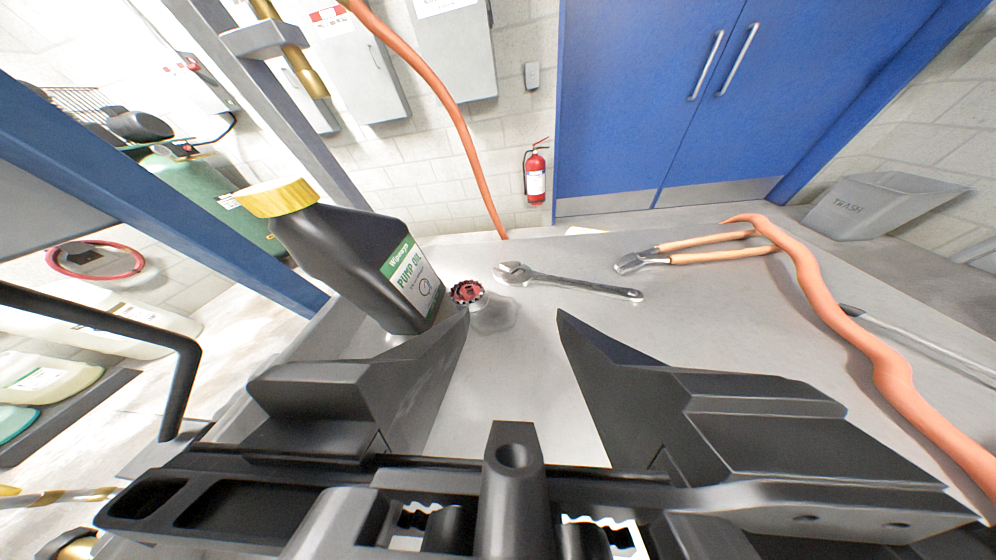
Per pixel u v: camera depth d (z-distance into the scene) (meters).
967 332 0.188
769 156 1.586
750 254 0.285
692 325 0.231
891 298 0.220
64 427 1.170
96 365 1.334
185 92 1.343
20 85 0.143
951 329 0.191
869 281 0.238
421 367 0.073
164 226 0.197
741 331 0.218
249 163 1.792
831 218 1.373
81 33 1.233
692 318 0.237
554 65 1.193
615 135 1.553
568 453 0.167
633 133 1.535
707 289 0.263
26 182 0.161
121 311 1.308
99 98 1.491
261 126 1.557
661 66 1.259
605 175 1.785
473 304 0.277
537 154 1.478
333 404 0.050
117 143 1.299
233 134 1.616
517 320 0.271
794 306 0.229
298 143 0.291
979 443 0.140
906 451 0.142
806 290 0.228
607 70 1.289
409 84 1.305
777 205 1.758
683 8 1.090
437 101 1.241
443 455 0.178
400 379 0.062
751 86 1.298
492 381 0.217
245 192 0.128
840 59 1.187
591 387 0.082
